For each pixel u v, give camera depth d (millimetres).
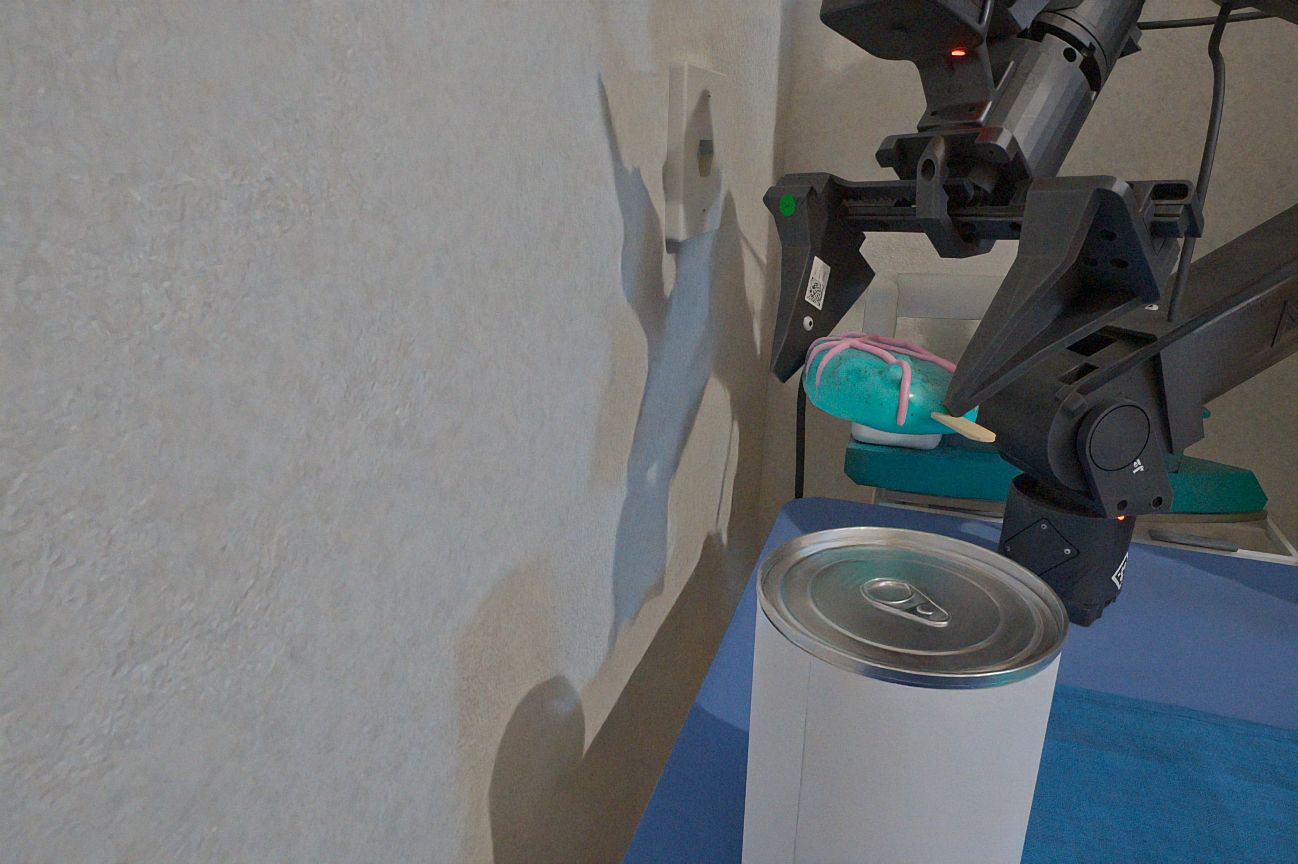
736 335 653
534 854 375
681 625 597
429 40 223
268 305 180
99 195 141
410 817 266
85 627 148
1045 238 278
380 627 236
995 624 220
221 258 167
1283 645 413
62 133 133
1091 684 379
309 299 192
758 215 676
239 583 182
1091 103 335
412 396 237
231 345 172
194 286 161
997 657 206
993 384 293
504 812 337
